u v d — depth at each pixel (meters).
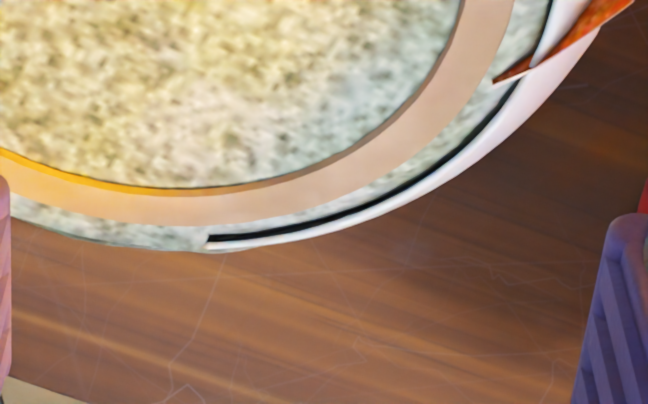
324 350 0.346
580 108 0.300
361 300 0.336
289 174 0.194
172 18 0.183
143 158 0.195
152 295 0.341
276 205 0.196
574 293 0.329
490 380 0.347
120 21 0.184
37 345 0.353
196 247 0.203
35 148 0.196
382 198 0.207
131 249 0.333
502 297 0.332
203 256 0.333
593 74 0.296
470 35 0.178
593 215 0.316
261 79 0.187
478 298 0.332
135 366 0.355
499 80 0.182
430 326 0.339
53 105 0.192
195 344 0.349
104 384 0.359
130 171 0.197
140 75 0.188
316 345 0.345
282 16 0.181
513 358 0.342
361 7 0.179
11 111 0.193
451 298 0.333
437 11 0.178
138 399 0.361
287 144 0.192
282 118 0.189
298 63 0.185
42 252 0.336
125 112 0.192
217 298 0.340
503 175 0.312
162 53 0.186
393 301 0.335
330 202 0.196
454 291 0.332
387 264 0.329
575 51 0.185
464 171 0.312
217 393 0.357
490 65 0.181
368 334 0.342
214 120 0.191
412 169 0.192
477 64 0.180
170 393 0.359
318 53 0.183
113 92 0.190
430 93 0.183
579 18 0.179
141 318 0.345
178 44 0.185
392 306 0.336
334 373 0.350
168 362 0.353
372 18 0.180
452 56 0.180
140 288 0.340
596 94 0.298
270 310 0.340
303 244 0.328
